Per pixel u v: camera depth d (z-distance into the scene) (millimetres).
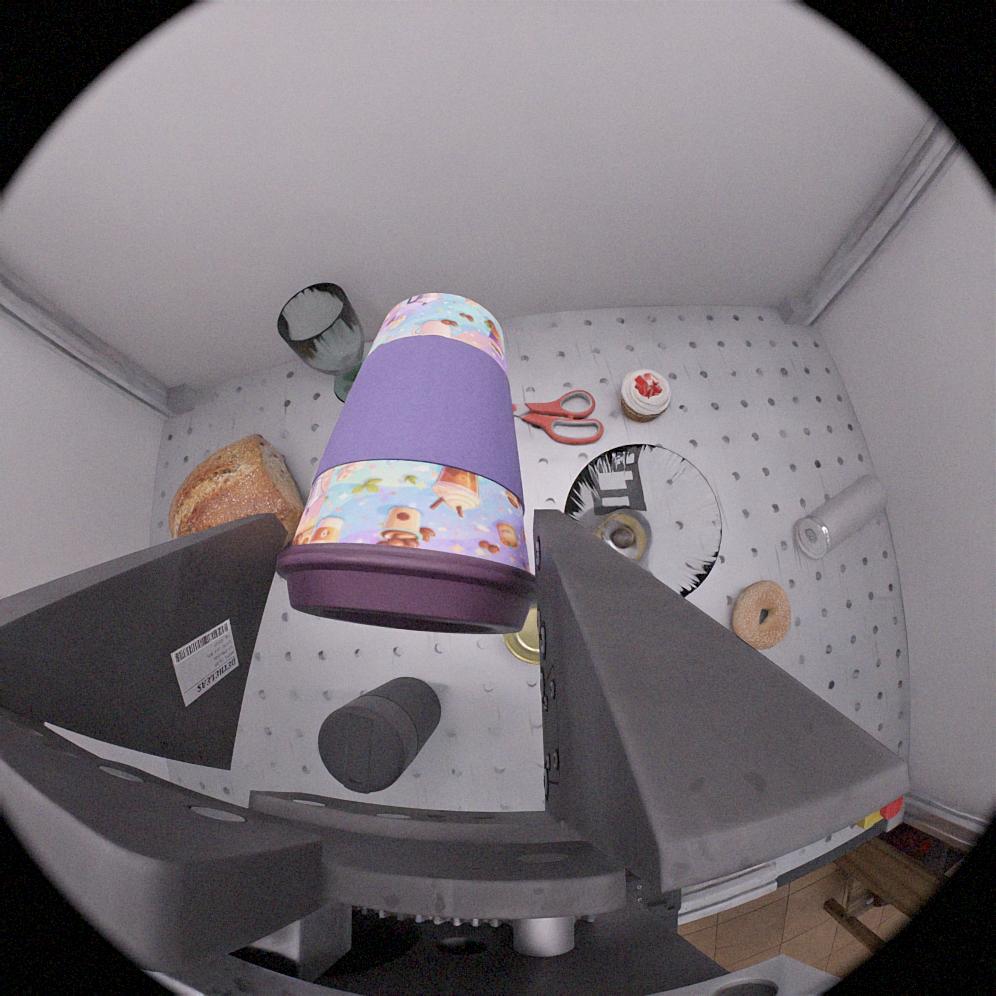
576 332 542
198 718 67
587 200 360
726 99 221
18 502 268
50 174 143
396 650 464
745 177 310
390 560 86
